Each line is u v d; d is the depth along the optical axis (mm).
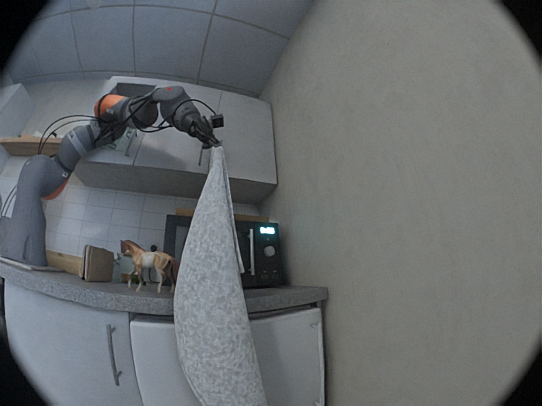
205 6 746
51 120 685
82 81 890
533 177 99
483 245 183
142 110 522
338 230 551
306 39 833
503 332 100
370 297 401
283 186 942
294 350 423
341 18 541
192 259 337
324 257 595
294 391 366
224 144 933
